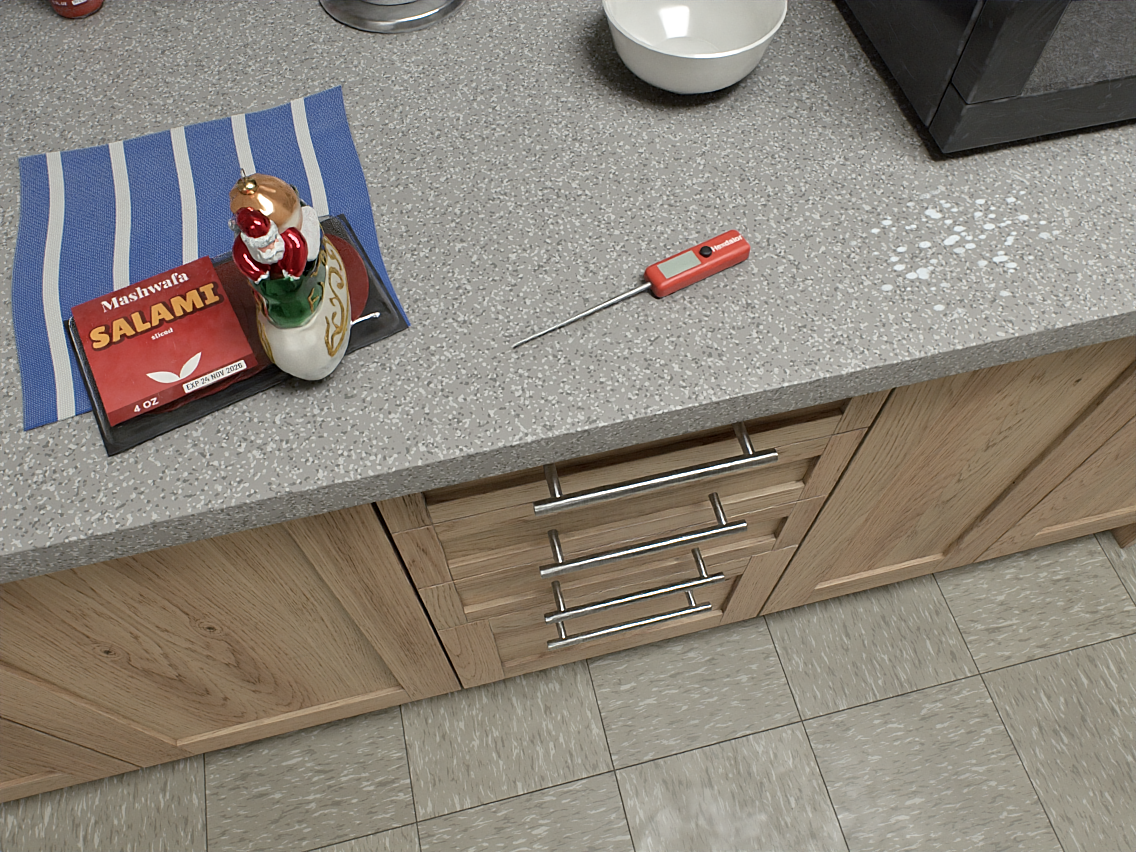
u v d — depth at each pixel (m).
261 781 1.326
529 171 0.704
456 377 0.606
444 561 0.827
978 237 0.668
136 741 1.080
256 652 0.937
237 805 1.309
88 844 1.284
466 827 1.293
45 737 0.984
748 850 1.277
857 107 0.740
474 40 0.785
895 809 1.303
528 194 0.692
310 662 1.008
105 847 1.282
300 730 1.363
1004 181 0.697
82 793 1.318
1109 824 1.292
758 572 1.105
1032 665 1.409
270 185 0.508
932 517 1.111
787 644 1.427
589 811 1.303
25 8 0.810
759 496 0.881
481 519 0.766
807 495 0.911
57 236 0.670
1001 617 1.448
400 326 0.625
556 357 0.614
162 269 0.654
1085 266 0.654
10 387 0.604
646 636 1.241
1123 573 1.486
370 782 1.325
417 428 0.586
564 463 0.730
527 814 1.302
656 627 1.228
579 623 1.134
